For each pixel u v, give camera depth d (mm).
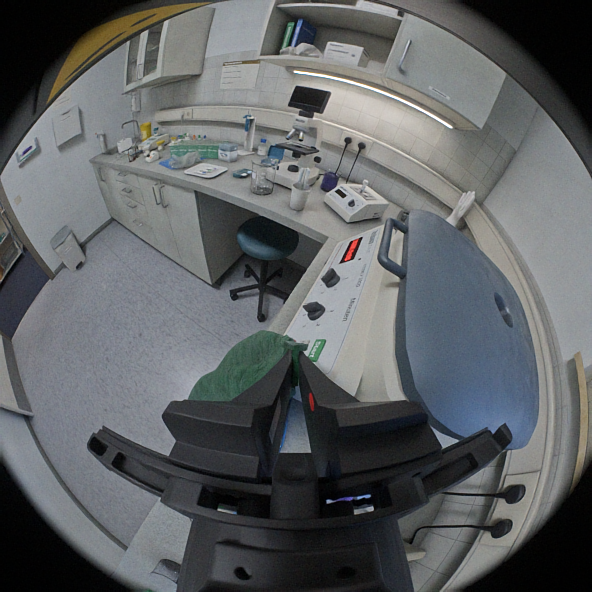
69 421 521
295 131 577
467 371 108
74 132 454
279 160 932
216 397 186
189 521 142
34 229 566
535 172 229
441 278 161
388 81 338
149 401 883
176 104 842
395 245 263
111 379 856
